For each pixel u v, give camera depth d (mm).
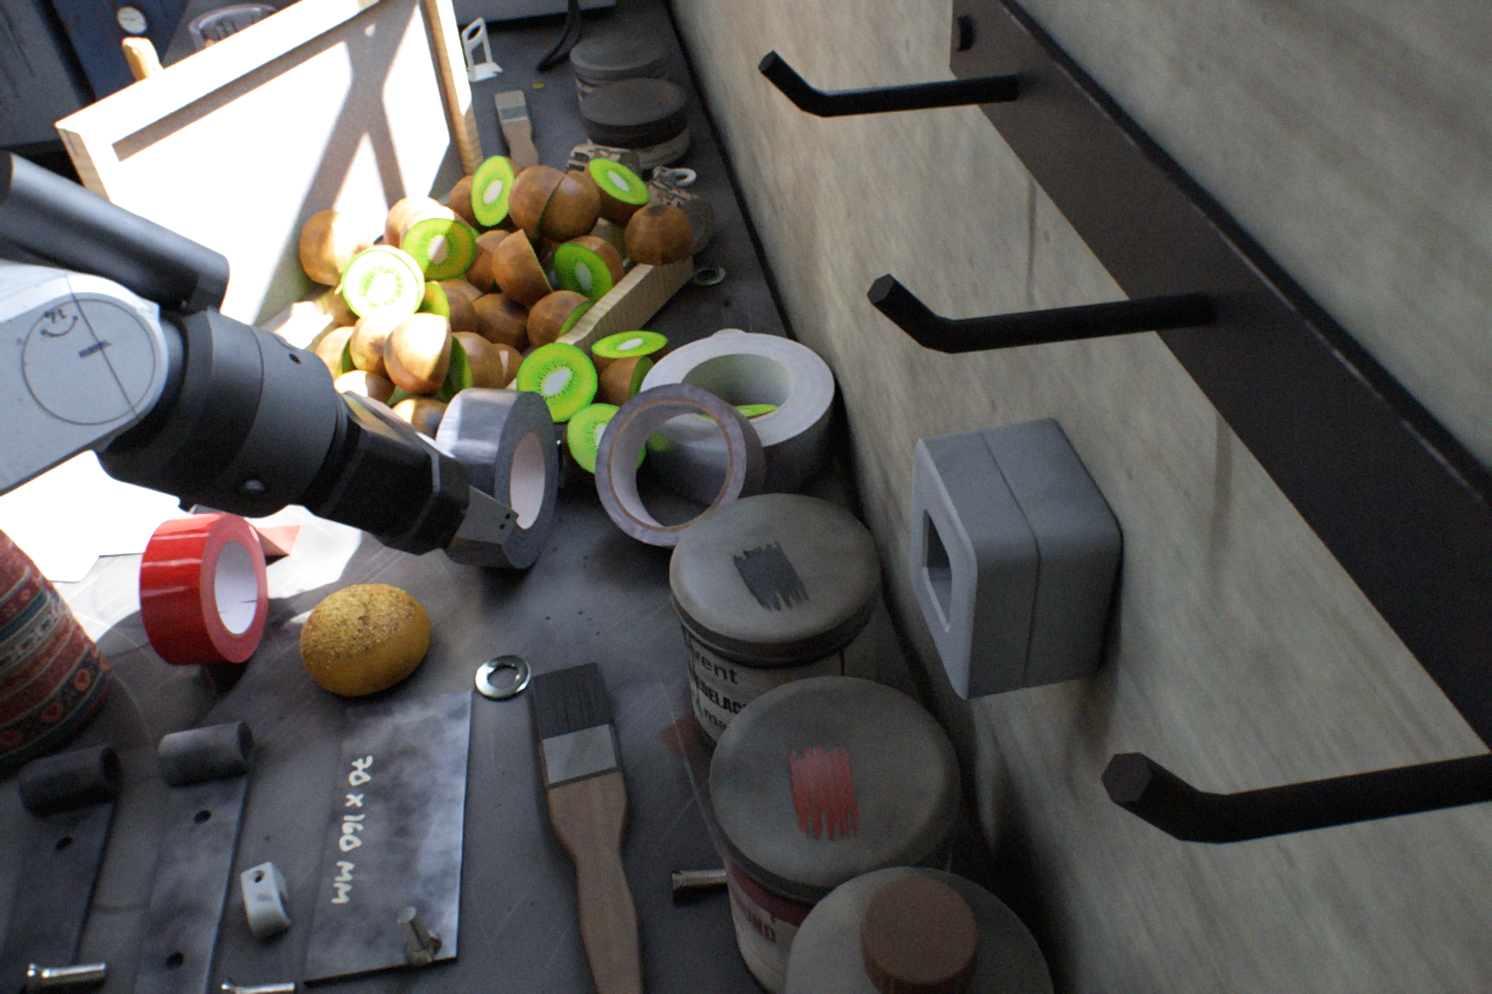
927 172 520
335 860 607
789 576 576
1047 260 399
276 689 700
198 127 793
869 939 350
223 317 546
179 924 587
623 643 708
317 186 897
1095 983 483
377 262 848
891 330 636
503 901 589
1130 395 352
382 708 678
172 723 687
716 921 573
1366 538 238
